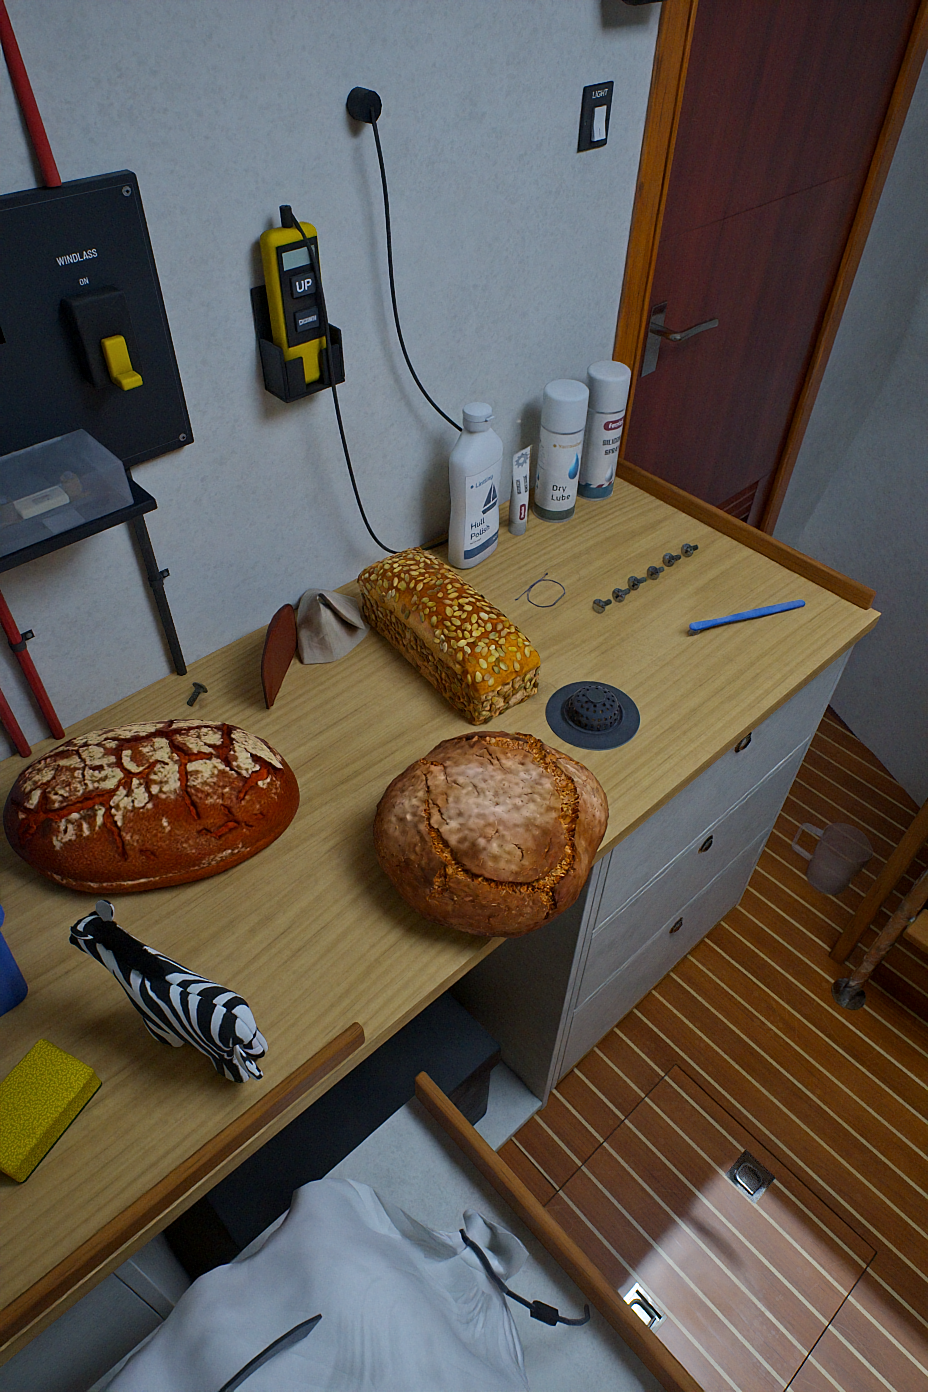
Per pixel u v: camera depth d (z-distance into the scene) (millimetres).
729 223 1411
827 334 1824
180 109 772
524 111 1021
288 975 835
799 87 1346
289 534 1125
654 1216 1435
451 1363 625
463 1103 1362
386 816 864
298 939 861
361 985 829
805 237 1589
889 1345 1321
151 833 856
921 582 2073
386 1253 687
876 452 2207
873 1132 1531
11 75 676
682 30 1104
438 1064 1296
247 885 901
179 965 746
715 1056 1618
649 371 1474
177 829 861
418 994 824
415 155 955
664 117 1164
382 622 1146
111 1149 726
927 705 2033
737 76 1239
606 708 1085
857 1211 1445
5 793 977
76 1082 729
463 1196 888
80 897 888
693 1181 1472
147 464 935
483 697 1022
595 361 1362
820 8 1281
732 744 1069
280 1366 585
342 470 1128
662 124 1169
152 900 887
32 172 722
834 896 1857
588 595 1236
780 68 1292
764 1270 1385
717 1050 1625
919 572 2080
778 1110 1553
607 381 1260
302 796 982
